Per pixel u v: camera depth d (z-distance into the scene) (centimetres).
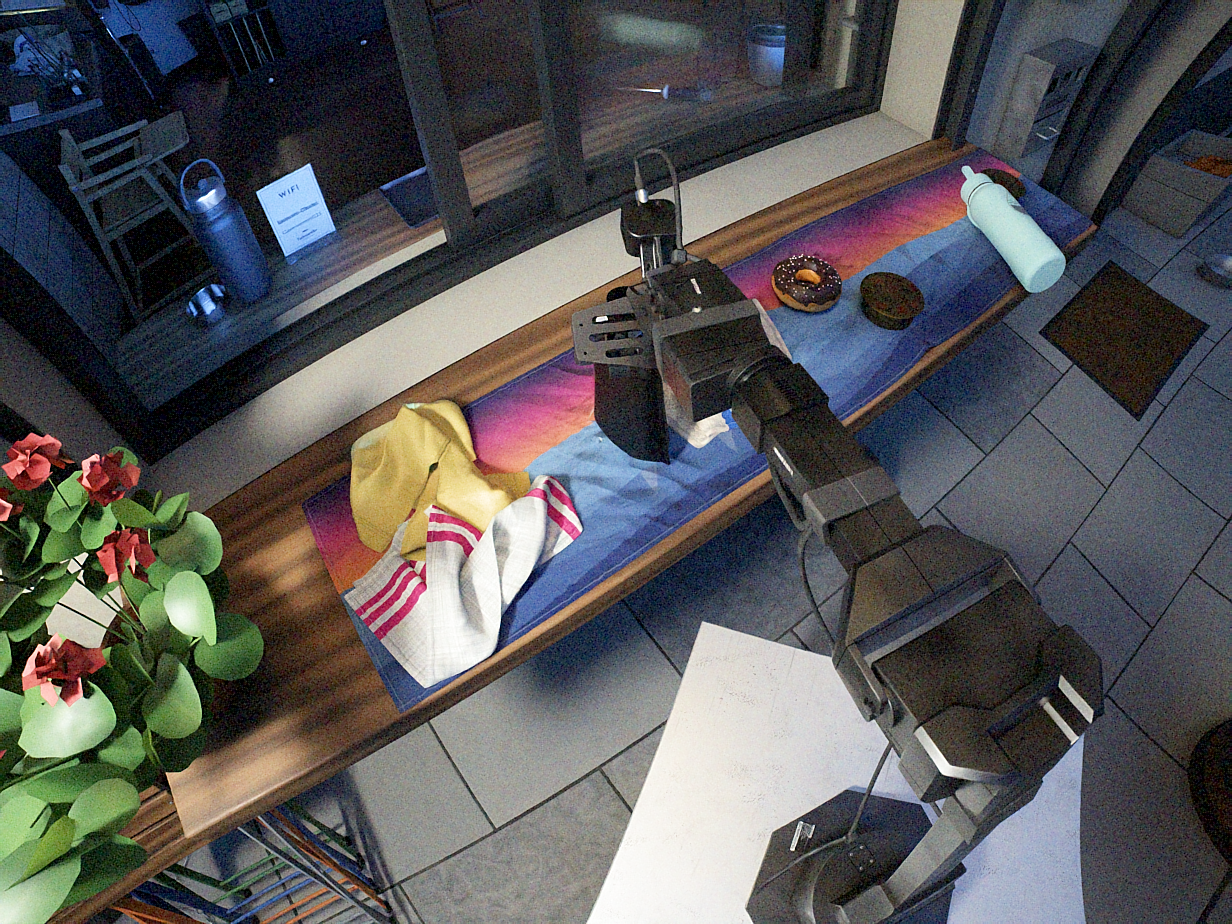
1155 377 204.7
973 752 21.1
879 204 106.6
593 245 102.7
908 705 24.0
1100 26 130.6
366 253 106.6
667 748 61.7
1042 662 23.2
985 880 49.9
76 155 209.2
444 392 87.5
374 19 439.8
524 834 141.1
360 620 69.7
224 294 100.2
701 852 55.4
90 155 224.6
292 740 61.8
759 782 59.0
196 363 95.4
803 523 33.8
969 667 24.5
